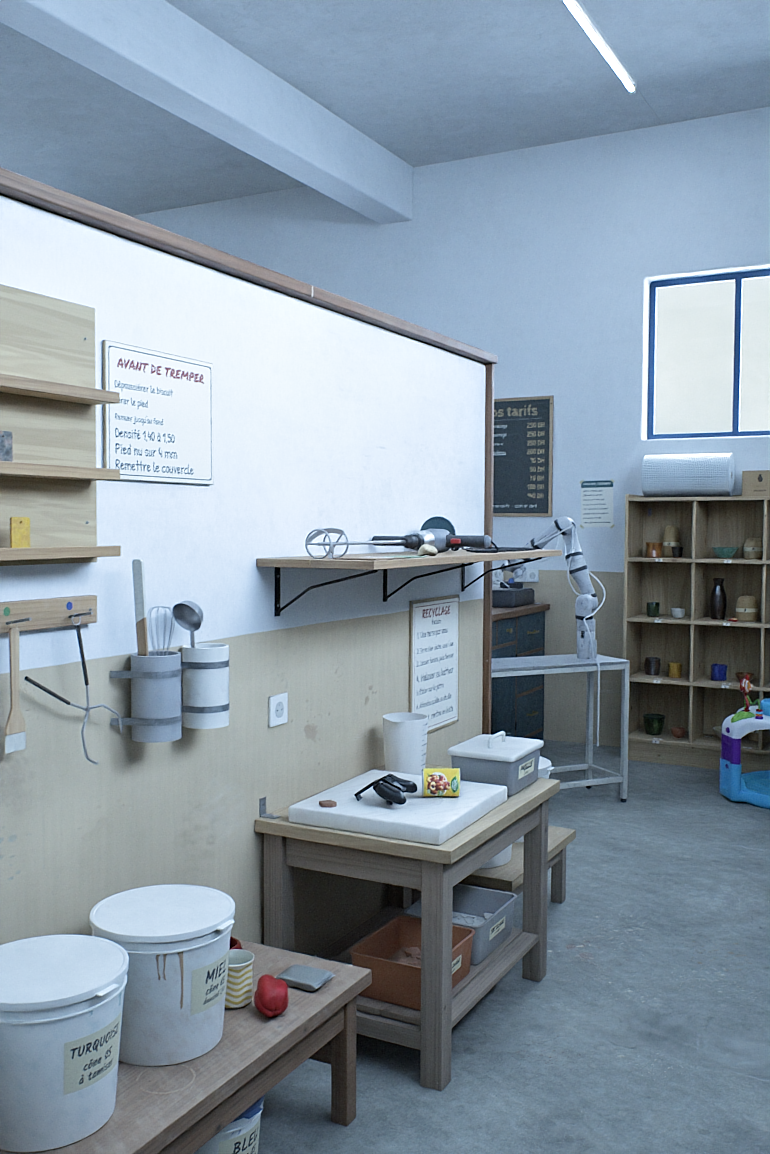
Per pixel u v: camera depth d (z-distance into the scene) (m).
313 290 2.971
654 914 3.849
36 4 4.275
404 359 3.551
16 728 2.050
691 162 6.393
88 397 2.131
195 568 2.595
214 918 2.107
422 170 7.226
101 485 2.300
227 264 2.618
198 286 2.575
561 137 6.683
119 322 2.336
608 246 6.651
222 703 2.516
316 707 3.114
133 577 2.325
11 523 1.995
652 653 6.622
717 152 6.320
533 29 5.228
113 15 4.659
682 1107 2.573
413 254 7.285
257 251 7.884
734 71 5.701
